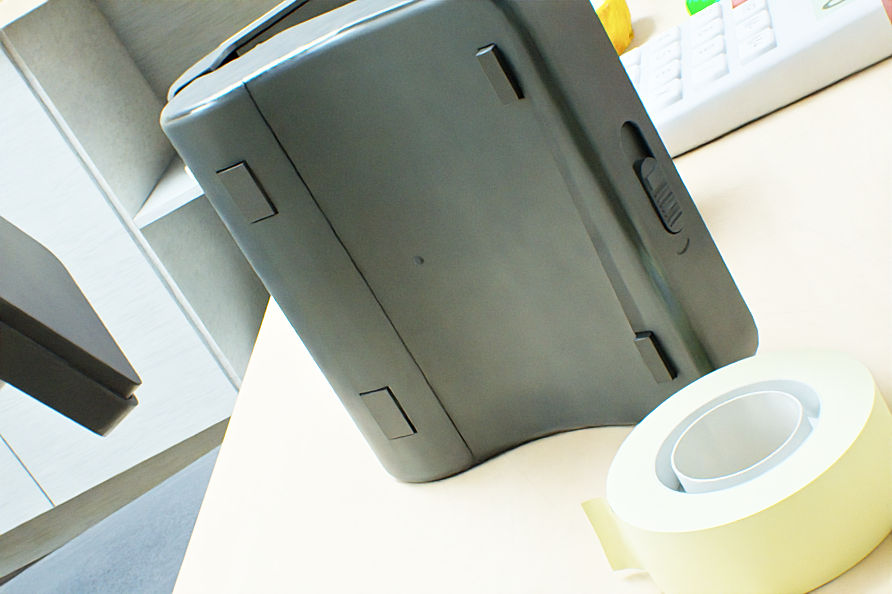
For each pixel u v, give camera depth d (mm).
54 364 153
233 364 2477
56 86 2339
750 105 467
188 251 2532
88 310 173
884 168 390
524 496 340
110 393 160
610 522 286
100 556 1204
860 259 353
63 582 1202
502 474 355
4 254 162
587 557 304
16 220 2347
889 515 260
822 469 252
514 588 309
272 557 383
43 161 2308
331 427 438
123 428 2491
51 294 165
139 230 2373
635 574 290
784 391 287
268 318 566
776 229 393
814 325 337
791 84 462
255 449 455
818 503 252
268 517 406
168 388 2460
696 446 289
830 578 257
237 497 430
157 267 2397
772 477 258
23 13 2193
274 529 397
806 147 430
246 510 418
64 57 2429
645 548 271
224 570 392
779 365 290
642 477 281
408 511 364
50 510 2642
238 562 391
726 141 469
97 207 2337
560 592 298
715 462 292
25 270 164
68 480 2532
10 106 2275
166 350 2433
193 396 2465
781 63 459
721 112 469
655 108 481
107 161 2386
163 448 2505
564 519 322
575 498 327
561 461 345
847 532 255
